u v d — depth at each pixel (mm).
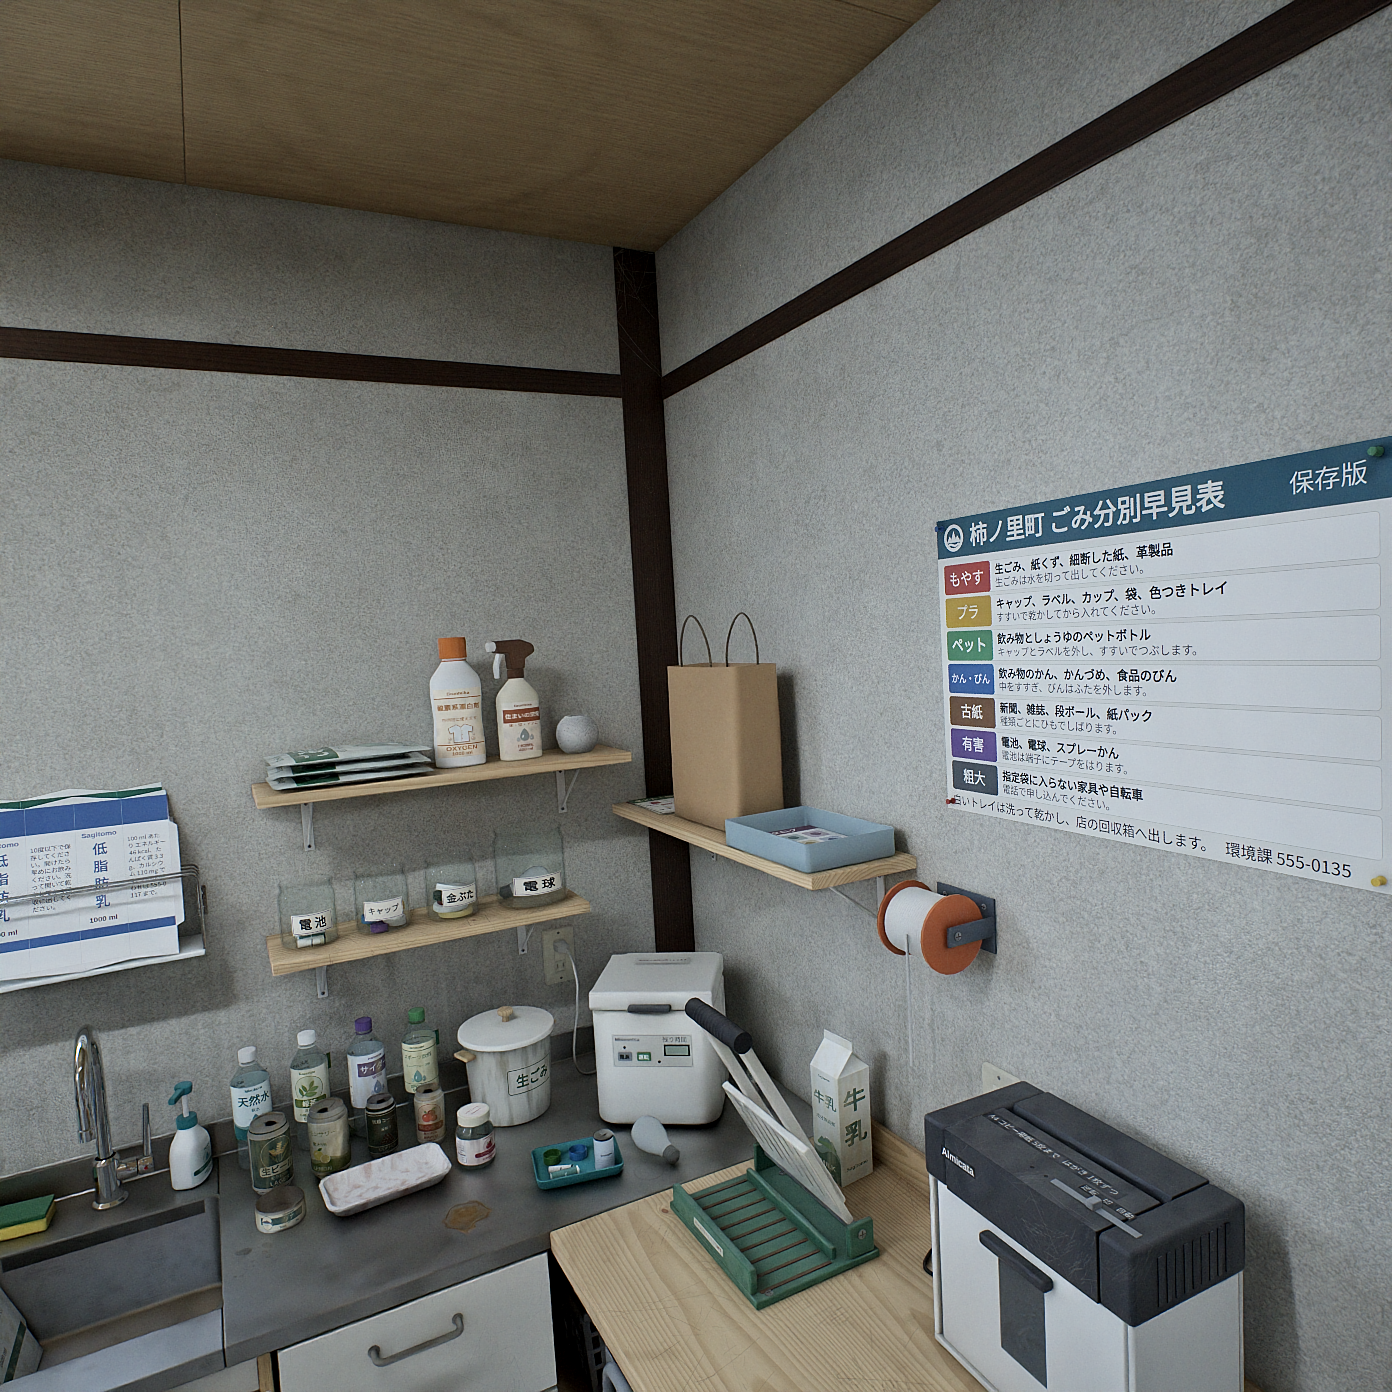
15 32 1236
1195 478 1013
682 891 2185
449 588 1911
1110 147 1066
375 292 1820
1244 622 979
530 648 1888
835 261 1526
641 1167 1631
